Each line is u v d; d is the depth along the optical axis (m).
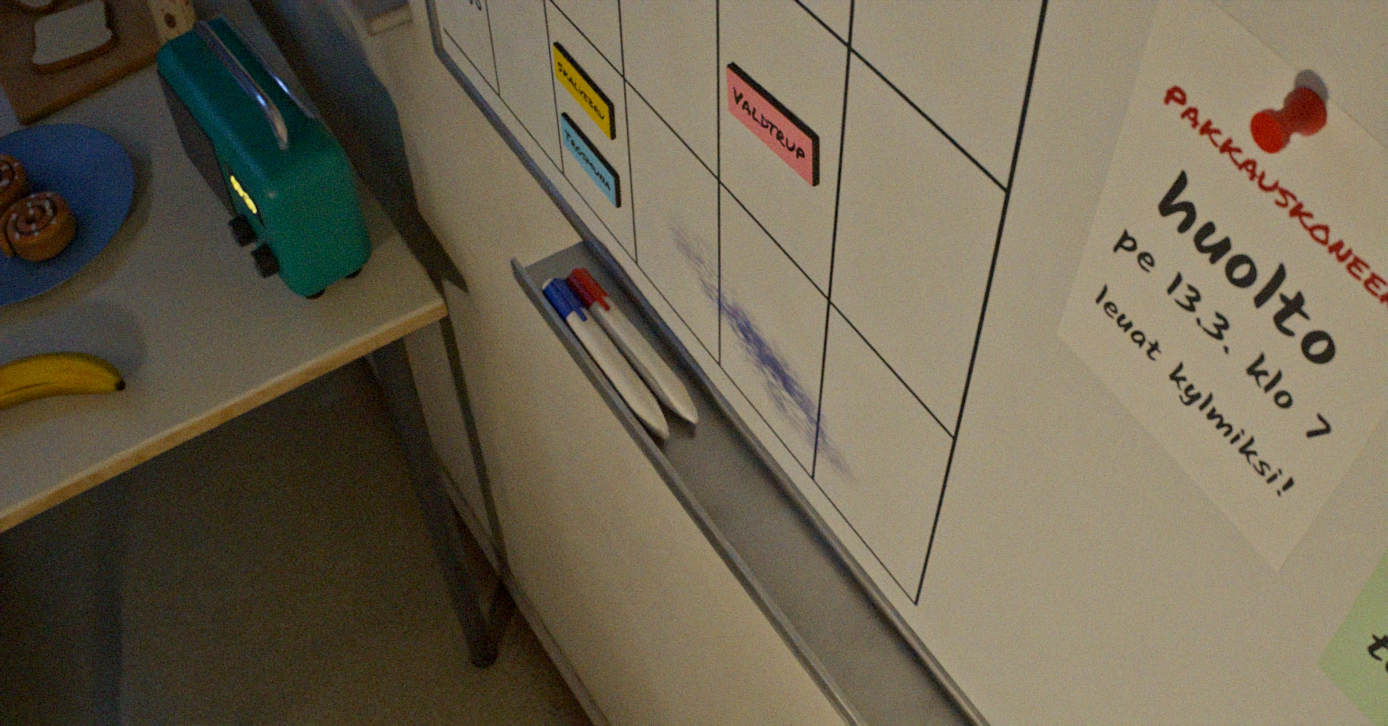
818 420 0.650
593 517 1.221
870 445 0.611
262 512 1.940
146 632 1.817
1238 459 0.386
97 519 1.933
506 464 1.479
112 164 1.325
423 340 1.601
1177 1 0.329
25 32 1.467
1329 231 0.316
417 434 1.384
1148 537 0.446
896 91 0.466
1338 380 0.335
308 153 1.117
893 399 0.571
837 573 0.692
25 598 1.848
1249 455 0.380
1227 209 0.347
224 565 1.885
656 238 0.734
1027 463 0.497
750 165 0.594
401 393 1.328
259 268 1.168
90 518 1.934
